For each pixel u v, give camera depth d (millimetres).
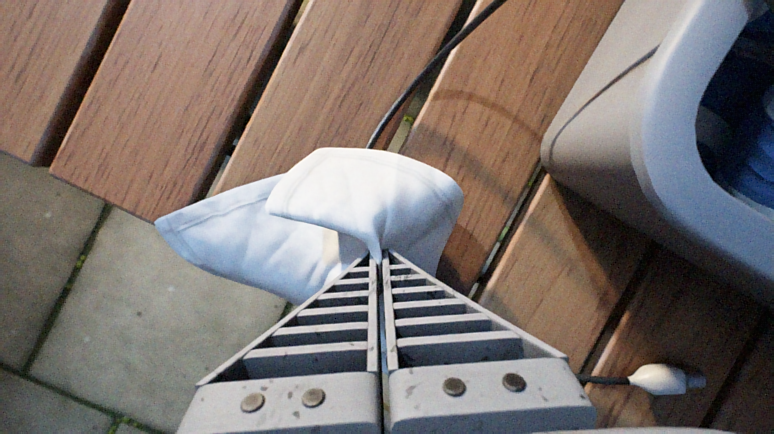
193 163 201
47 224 894
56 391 923
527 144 208
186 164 201
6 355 909
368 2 200
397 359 88
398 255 142
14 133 196
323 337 101
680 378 207
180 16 196
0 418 917
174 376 929
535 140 209
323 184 152
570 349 217
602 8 206
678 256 216
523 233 211
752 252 81
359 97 203
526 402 75
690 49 78
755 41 176
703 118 203
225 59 198
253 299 927
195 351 928
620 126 109
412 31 202
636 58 126
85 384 921
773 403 224
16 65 194
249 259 202
